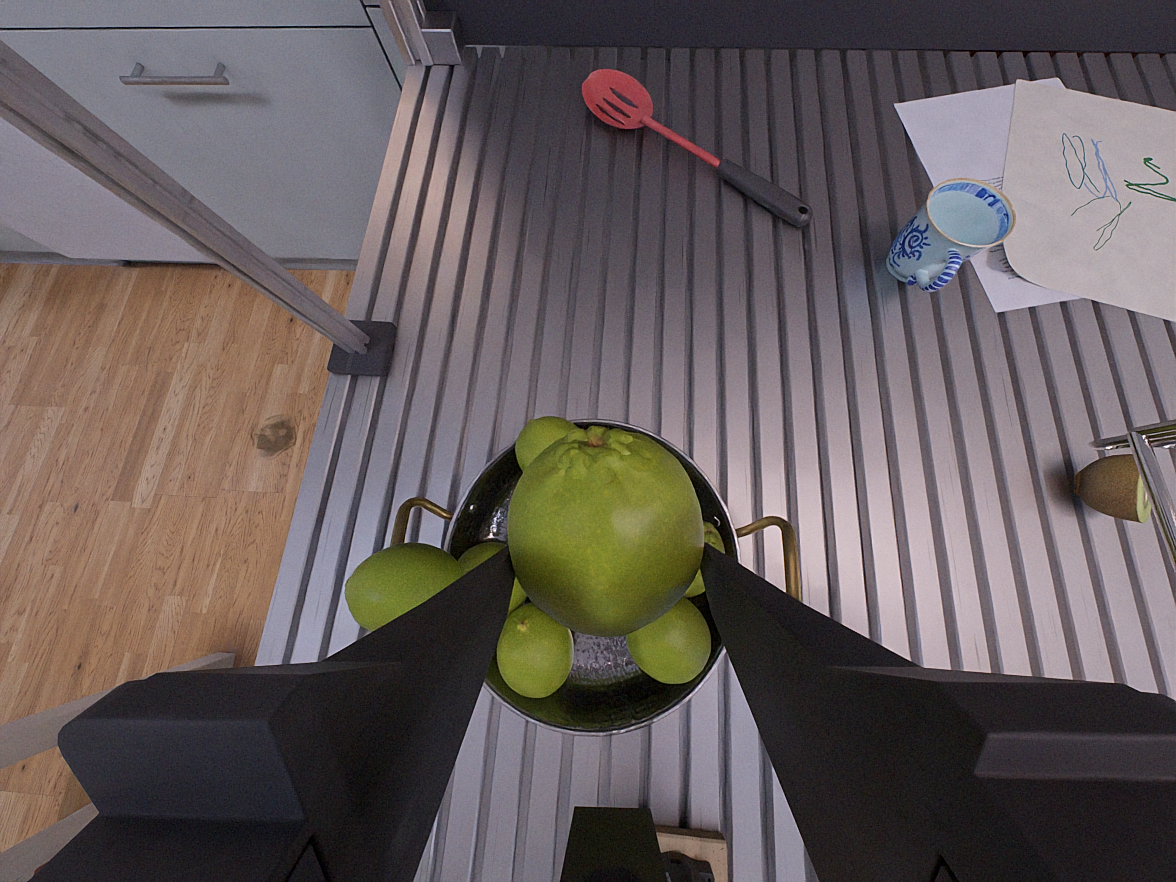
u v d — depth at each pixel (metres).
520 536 0.096
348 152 0.804
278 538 1.090
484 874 0.281
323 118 0.736
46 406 1.219
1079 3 0.414
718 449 0.364
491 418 0.367
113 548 1.100
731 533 0.297
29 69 0.154
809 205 0.414
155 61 0.657
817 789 0.066
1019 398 0.358
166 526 1.110
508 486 0.342
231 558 1.081
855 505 0.335
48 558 1.100
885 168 0.428
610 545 0.084
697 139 0.442
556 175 0.451
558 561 0.088
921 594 0.316
